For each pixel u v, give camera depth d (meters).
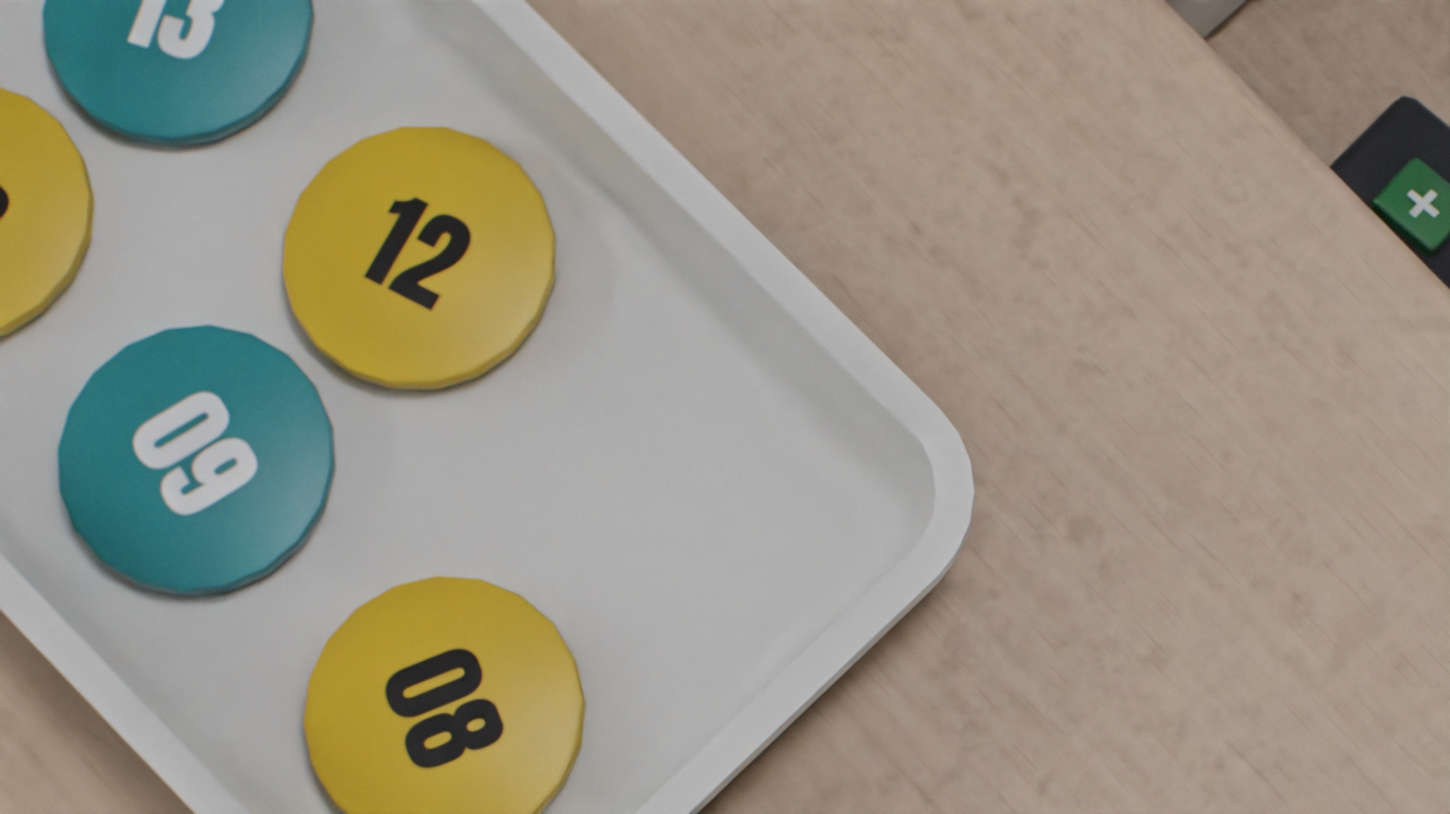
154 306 0.673
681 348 0.672
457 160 0.673
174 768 0.635
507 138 0.679
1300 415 0.672
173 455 0.661
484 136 0.680
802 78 0.685
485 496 0.666
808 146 0.682
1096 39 0.687
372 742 0.650
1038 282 0.677
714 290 0.668
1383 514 0.668
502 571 0.663
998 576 0.665
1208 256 0.678
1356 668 0.662
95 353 0.671
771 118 0.683
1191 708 0.661
